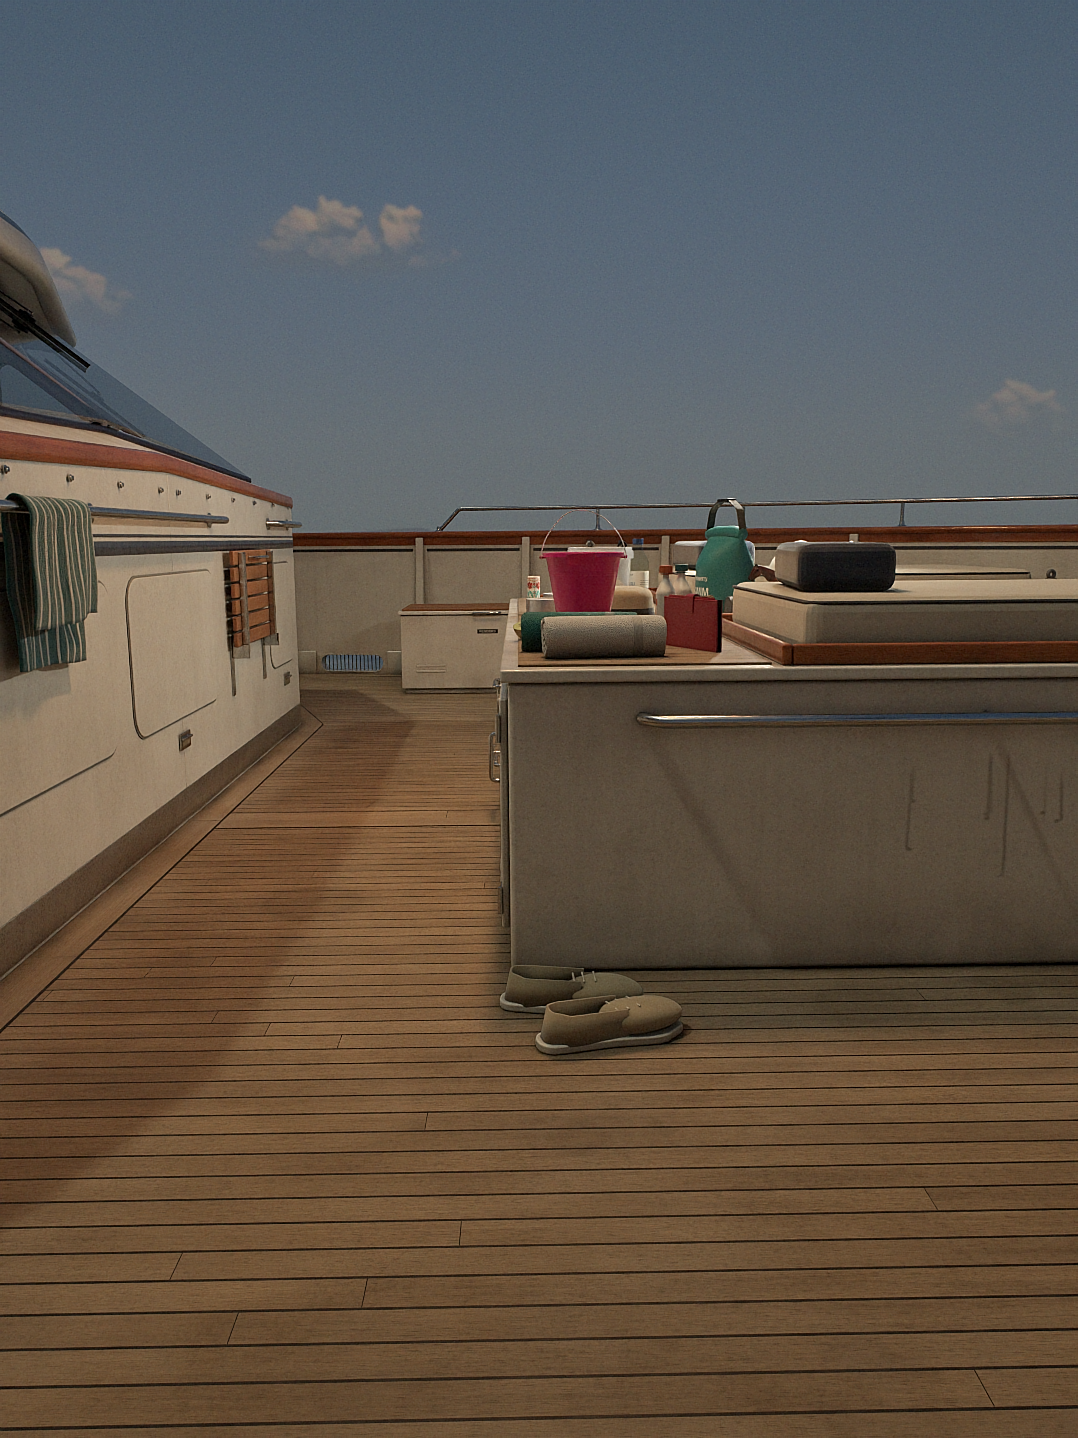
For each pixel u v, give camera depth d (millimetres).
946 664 2040
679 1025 1854
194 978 2109
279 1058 1780
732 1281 1238
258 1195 1408
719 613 2232
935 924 2121
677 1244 1304
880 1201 1385
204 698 3444
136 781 2844
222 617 3685
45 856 2297
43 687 2282
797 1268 1259
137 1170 1467
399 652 6791
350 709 5436
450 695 5894
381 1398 1074
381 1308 1200
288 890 2634
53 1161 1490
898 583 2617
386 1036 1856
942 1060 1755
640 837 2082
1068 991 2016
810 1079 1697
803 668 2020
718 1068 1735
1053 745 2066
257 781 3822
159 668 3017
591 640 2130
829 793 2074
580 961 2121
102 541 2627
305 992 2039
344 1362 1121
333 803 3500
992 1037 1834
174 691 3146
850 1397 1070
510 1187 1421
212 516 3338
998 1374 1098
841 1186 1417
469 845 3008
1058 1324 1167
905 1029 1866
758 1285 1231
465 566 6629
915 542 5692
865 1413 1051
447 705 5541
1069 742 2065
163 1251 1299
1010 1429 1030
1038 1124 1562
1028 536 5416
